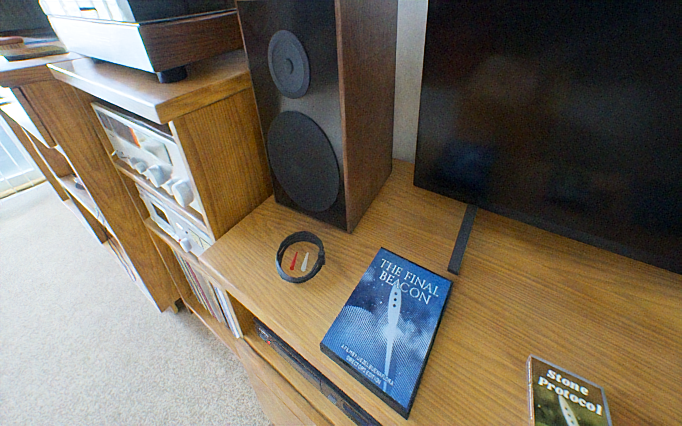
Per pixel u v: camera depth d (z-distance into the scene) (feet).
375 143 1.839
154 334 3.721
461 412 1.052
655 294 1.369
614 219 1.272
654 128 1.083
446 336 1.271
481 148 1.481
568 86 1.169
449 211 1.913
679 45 0.972
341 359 1.179
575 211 1.346
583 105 1.167
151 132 1.862
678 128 1.051
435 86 1.489
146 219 3.095
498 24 1.219
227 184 1.884
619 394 1.075
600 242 1.343
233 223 2.004
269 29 1.410
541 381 1.062
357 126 1.549
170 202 2.162
